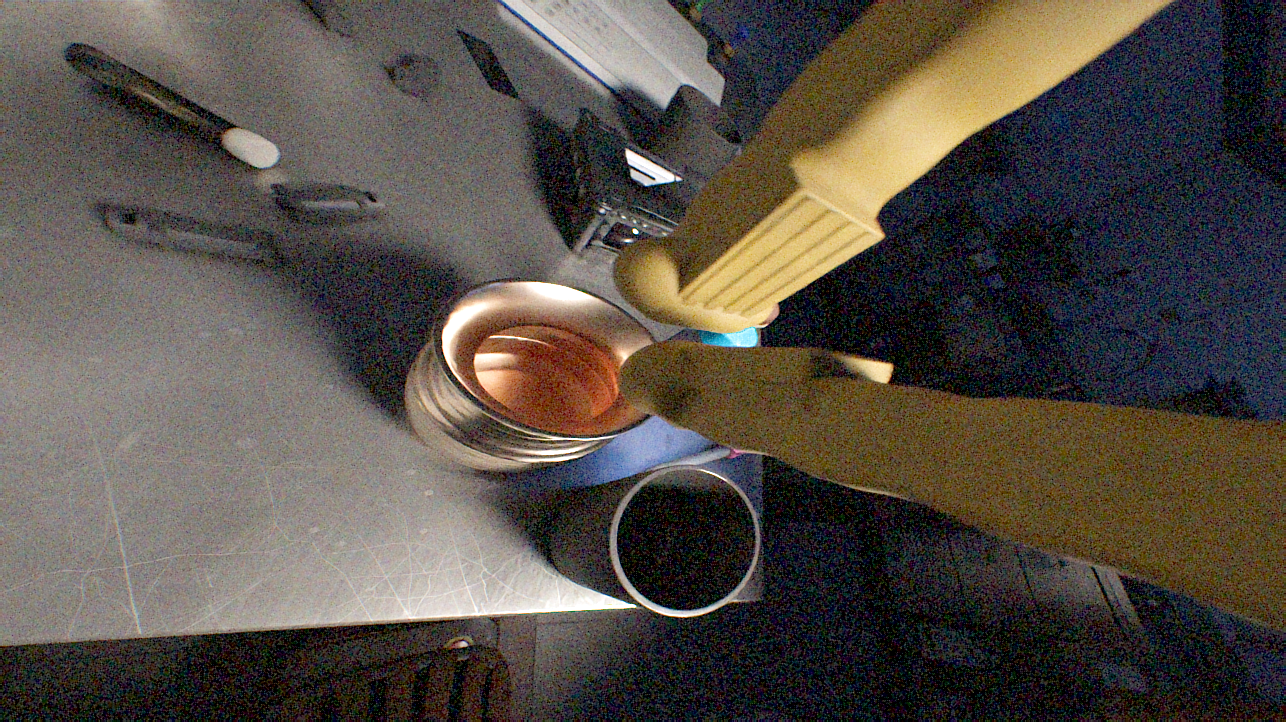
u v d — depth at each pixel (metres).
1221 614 1.100
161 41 0.182
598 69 0.408
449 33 0.303
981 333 1.778
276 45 0.215
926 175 2.028
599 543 0.148
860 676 1.513
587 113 0.288
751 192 0.053
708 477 0.194
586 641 0.960
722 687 1.136
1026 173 1.991
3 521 0.112
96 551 0.119
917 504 1.697
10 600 0.108
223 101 0.188
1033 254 2.317
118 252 0.147
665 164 0.335
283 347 0.166
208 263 0.161
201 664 0.608
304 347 0.170
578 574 0.172
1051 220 2.177
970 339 1.807
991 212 2.223
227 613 0.130
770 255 0.058
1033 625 1.264
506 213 0.268
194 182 0.169
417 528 0.170
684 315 0.072
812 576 1.567
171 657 0.594
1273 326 1.499
